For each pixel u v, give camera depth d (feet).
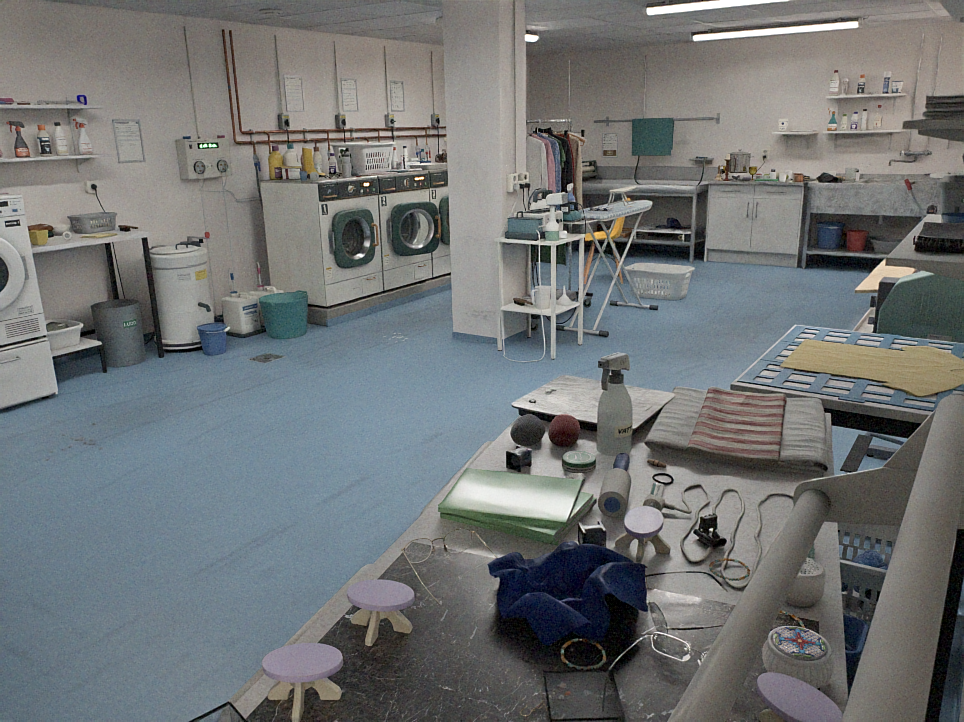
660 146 29.894
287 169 20.709
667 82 30.194
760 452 5.204
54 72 17.155
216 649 7.977
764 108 28.481
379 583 3.641
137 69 18.734
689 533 4.396
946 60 25.092
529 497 4.606
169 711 7.137
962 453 1.984
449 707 3.112
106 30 17.980
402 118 26.950
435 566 4.114
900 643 1.251
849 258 28.131
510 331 18.758
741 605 2.051
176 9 18.510
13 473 12.291
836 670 3.277
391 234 22.508
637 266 24.283
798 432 5.512
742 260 28.613
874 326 8.919
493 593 3.863
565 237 17.260
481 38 16.891
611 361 5.231
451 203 18.410
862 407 6.305
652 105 30.741
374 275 22.253
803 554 2.332
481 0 16.666
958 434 2.073
